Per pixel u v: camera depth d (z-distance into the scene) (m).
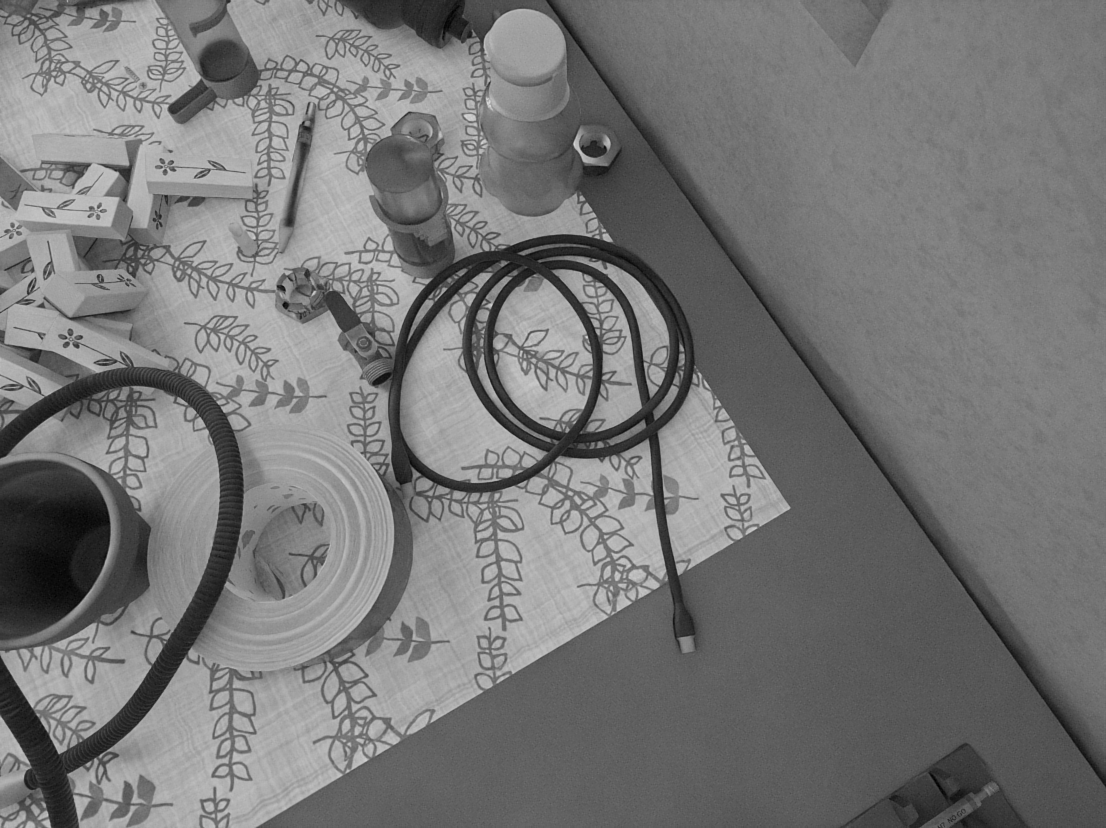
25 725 0.411
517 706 0.496
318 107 0.633
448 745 0.490
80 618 0.419
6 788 0.463
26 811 0.477
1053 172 0.328
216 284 0.585
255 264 0.590
